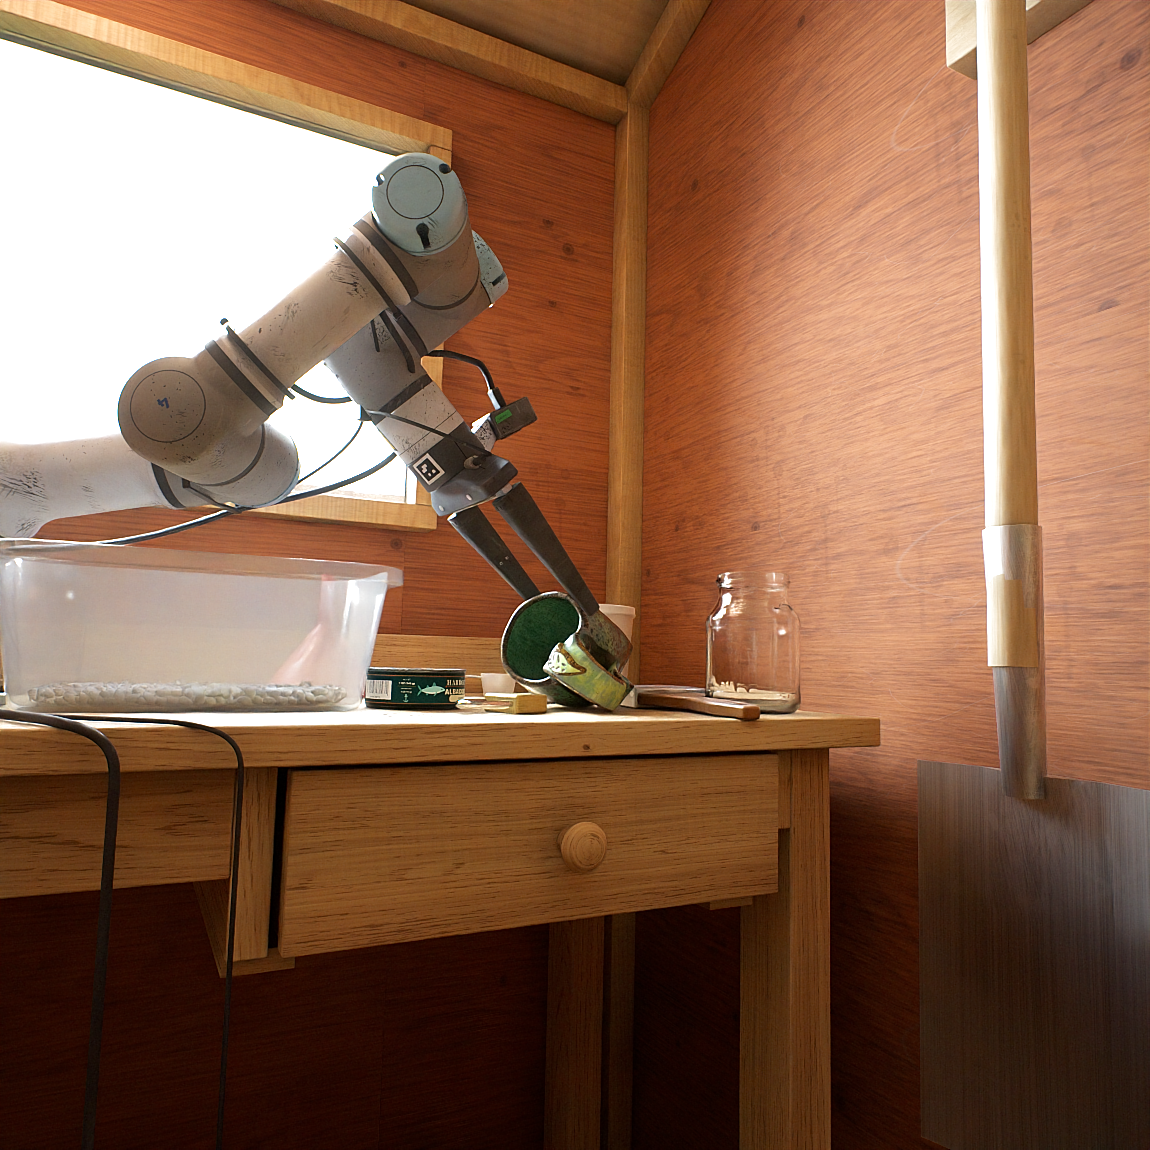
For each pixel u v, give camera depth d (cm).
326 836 53.6
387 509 106.8
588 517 124.5
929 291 81.1
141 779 50.6
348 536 108.1
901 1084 78.0
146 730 48.3
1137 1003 53.4
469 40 117.0
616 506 123.7
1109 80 67.0
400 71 116.0
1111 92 66.8
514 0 116.9
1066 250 69.2
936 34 82.4
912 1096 76.9
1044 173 71.4
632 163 128.2
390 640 103.8
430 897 56.3
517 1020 113.9
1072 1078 57.5
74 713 57.2
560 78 123.3
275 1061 99.7
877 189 87.9
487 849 58.4
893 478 83.5
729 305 109.1
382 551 110.0
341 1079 103.0
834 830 87.3
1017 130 63.3
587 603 73.5
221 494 66.4
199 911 97.2
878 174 87.9
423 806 56.6
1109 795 56.3
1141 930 53.4
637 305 126.7
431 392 70.3
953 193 79.4
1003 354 61.9
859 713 85.4
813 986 73.0
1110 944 55.6
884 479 84.5
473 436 72.5
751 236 106.0
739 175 109.0
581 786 62.1
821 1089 72.6
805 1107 71.6
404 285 59.3
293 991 101.2
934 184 81.4
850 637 87.1
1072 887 58.2
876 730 74.5
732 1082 98.7
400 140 112.5
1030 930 60.6
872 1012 81.5
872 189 88.5
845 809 86.2
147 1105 93.4
